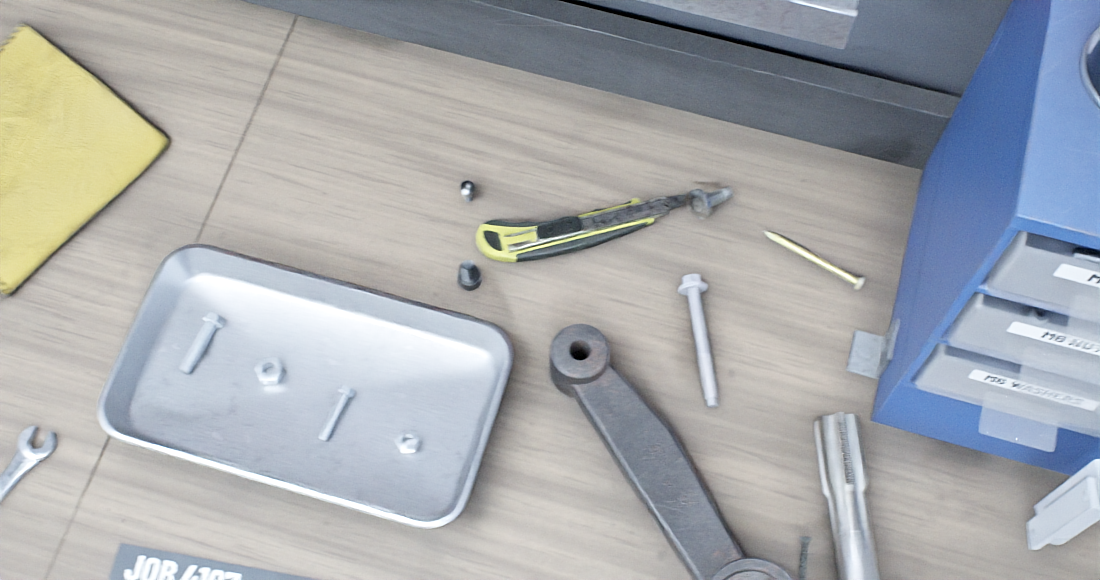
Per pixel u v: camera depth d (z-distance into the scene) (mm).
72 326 885
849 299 893
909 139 903
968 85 827
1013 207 603
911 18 838
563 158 937
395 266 903
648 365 873
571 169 933
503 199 923
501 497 837
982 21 821
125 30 981
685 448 850
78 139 931
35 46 956
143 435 838
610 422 828
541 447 850
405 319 862
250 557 822
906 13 835
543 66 953
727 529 802
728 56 888
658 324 885
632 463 817
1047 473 843
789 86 889
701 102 936
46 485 840
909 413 828
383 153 938
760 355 876
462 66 968
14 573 818
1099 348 673
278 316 872
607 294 894
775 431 855
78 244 909
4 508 834
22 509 834
